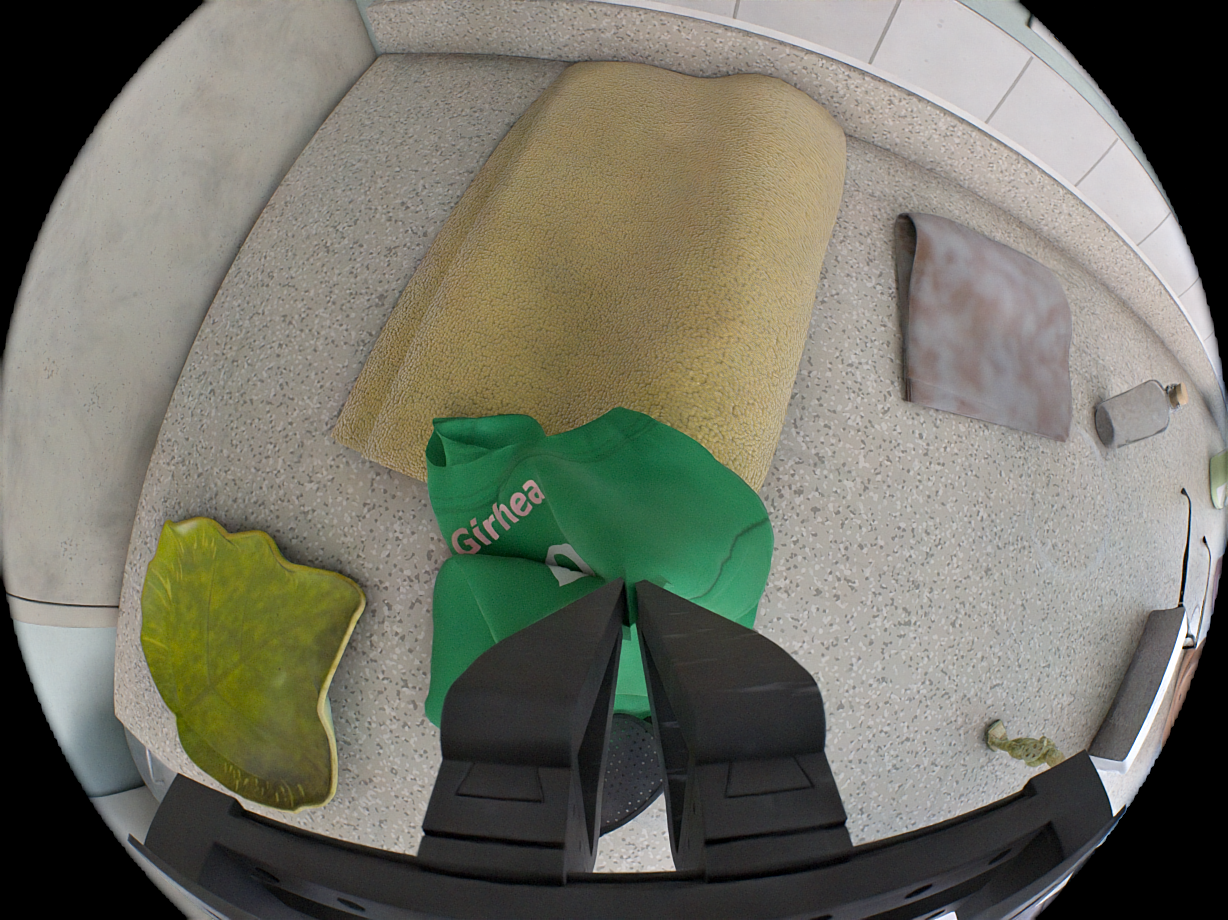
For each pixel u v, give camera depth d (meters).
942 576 0.258
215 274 0.297
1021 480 0.270
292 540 0.257
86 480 0.217
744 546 0.191
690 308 0.235
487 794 0.060
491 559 0.220
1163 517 0.266
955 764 0.236
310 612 0.241
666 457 0.216
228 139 0.248
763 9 0.245
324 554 0.256
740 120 0.263
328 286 0.287
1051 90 0.180
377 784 0.232
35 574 0.161
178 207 0.233
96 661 0.592
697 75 0.313
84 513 0.217
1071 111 0.183
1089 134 0.188
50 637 0.446
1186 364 0.290
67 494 0.198
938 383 0.270
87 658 0.563
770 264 0.244
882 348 0.284
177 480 0.262
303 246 0.294
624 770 0.209
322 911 0.055
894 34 0.221
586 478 0.199
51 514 0.182
